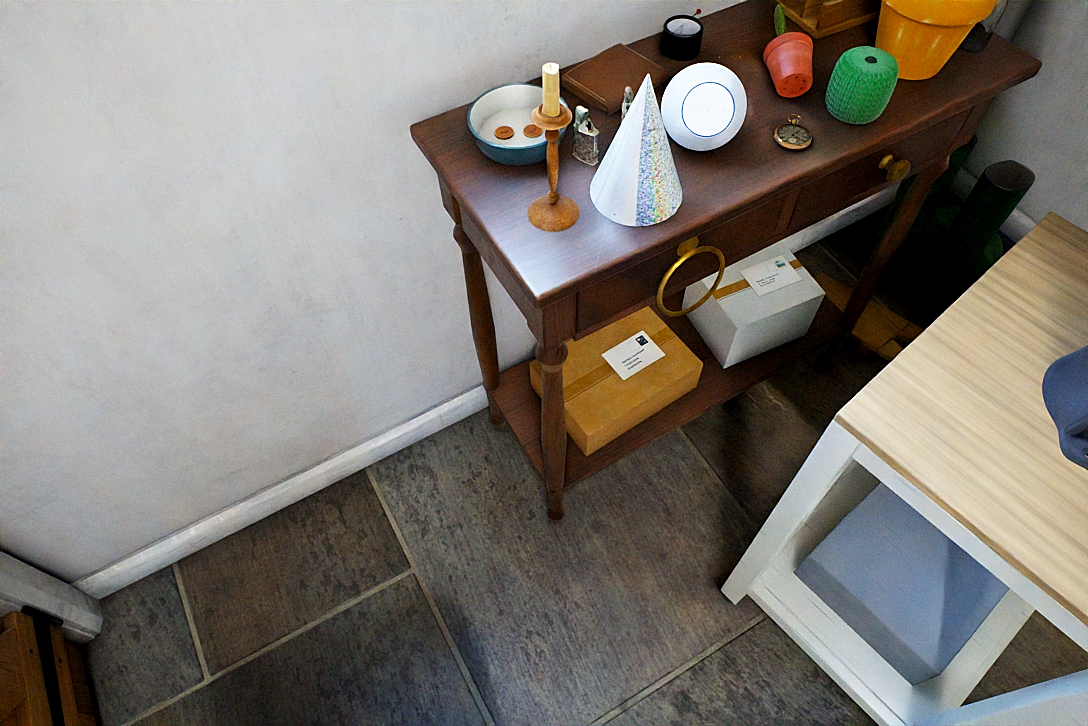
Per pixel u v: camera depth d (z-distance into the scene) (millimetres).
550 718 1252
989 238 1558
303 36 801
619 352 1366
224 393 1165
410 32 864
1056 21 1524
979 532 697
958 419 760
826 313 1508
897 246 1270
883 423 760
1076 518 696
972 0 820
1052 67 1573
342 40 828
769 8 1042
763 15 1032
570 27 979
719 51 986
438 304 1279
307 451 1409
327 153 931
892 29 898
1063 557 675
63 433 1051
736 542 1417
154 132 795
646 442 1358
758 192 833
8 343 895
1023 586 693
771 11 1037
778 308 1345
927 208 1641
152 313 975
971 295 851
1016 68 950
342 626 1348
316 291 1103
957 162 1526
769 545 1077
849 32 1004
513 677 1291
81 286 889
